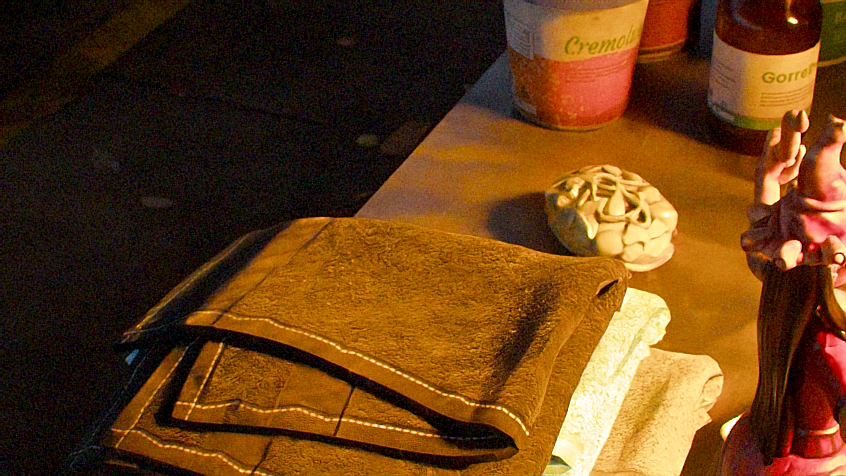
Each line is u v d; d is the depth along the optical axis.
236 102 2.660
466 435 0.612
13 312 2.216
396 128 2.597
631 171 0.834
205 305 0.686
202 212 2.408
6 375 2.111
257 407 0.636
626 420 0.653
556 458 0.617
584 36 0.829
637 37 0.849
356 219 0.713
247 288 0.685
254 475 0.621
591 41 0.831
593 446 0.635
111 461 0.650
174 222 2.387
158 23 2.873
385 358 0.637
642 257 0.745
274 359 0.650
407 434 0.617
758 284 0.758
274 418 0.630
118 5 2.928
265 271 0.694
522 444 0.599
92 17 2.891
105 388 2.091
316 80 2.717
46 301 2.236
